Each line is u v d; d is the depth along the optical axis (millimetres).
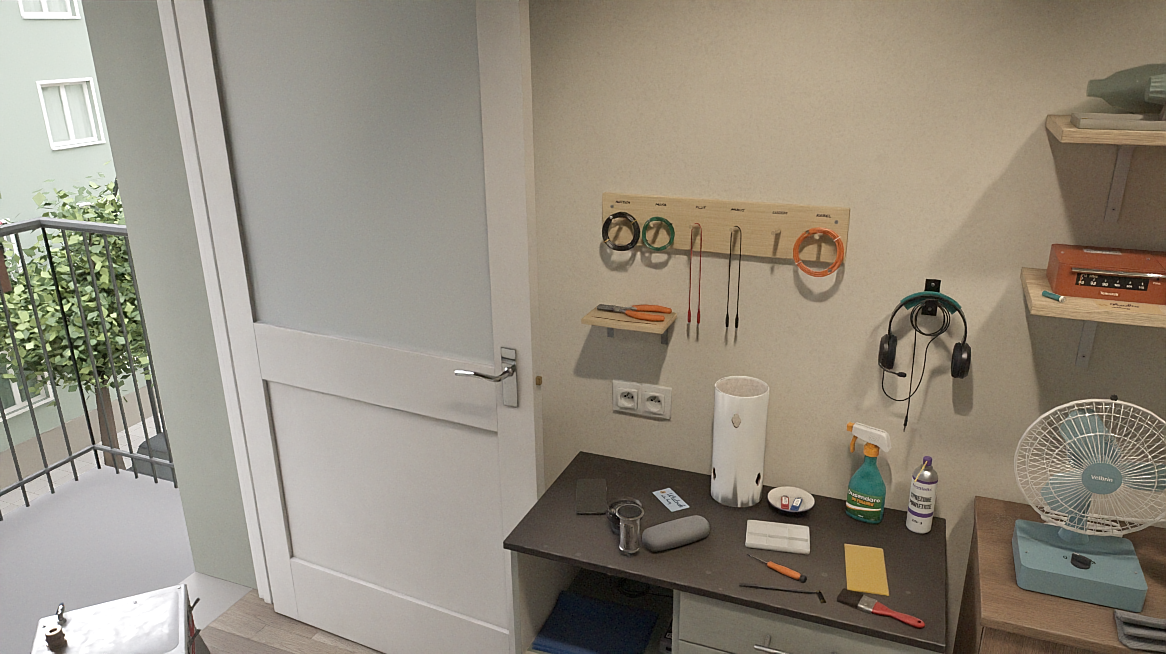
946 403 1833
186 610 1478
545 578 2057
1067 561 1542
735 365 1994
